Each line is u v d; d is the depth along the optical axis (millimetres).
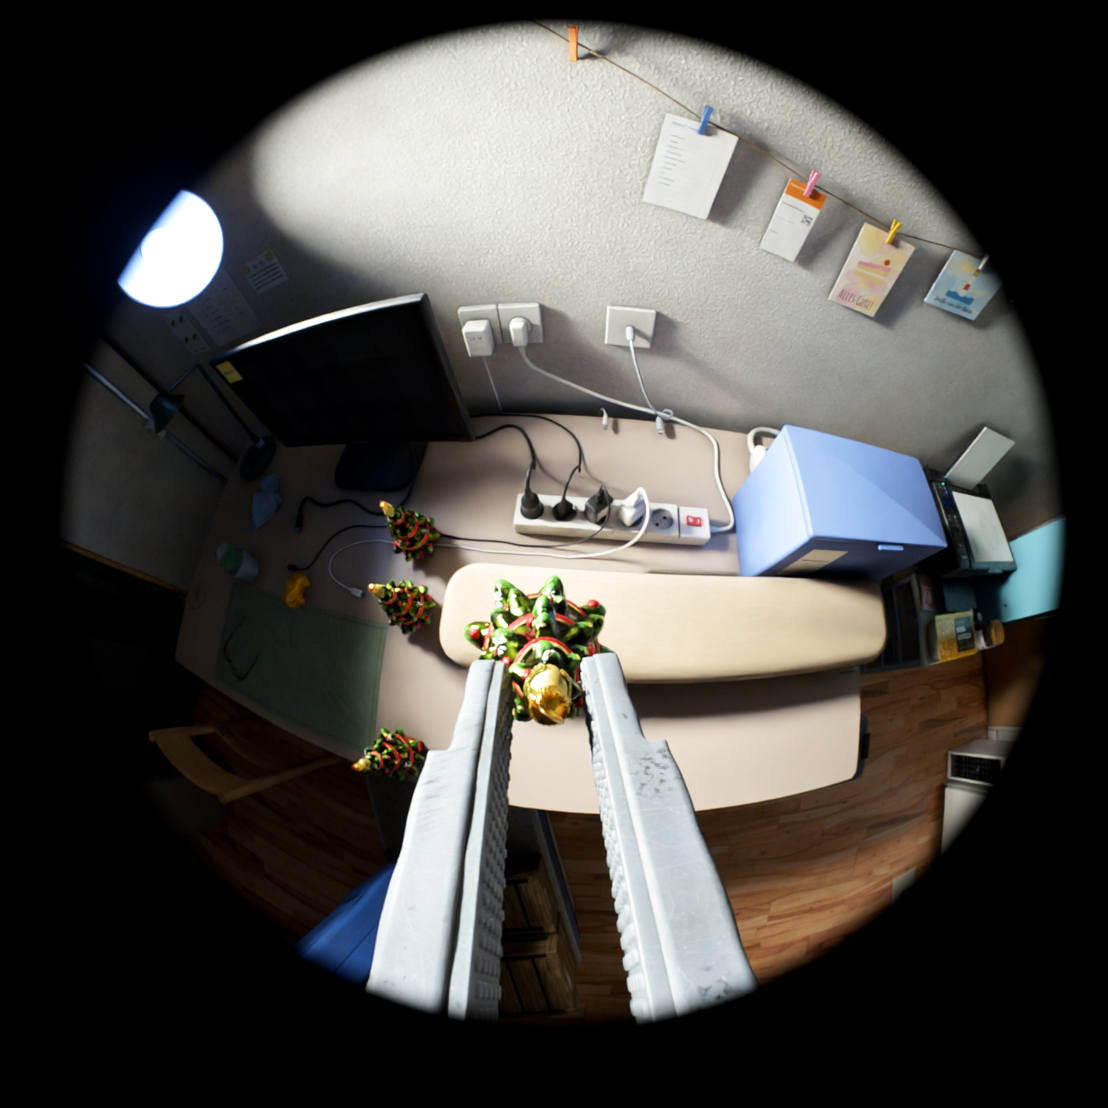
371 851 839
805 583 440
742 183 255
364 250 379
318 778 964
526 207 338
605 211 337
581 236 378
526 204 333
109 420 411
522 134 237
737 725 448
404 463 655
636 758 64
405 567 580
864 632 394
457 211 339
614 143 242
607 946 659
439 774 60
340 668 502
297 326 340
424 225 355
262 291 401
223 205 227
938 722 871
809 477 377
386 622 540
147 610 944
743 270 378
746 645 408
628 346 562
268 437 724
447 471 659
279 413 506
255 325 470
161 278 219
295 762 983
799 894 662
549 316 520
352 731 456
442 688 494
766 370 546
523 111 208
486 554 586
